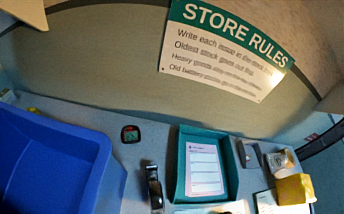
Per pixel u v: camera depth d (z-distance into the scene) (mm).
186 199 190
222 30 131
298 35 88
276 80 174
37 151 159
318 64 102
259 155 295
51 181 136
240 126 329
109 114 303
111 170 104
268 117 276
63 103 284
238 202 197
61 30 127
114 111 333
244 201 200
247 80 193
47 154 167
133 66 205
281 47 119
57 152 181
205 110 288
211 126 345
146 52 180
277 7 72
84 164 189
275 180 232
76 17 114
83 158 178
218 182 225
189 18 125
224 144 299
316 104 183
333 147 406
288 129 312
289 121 274
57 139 104
